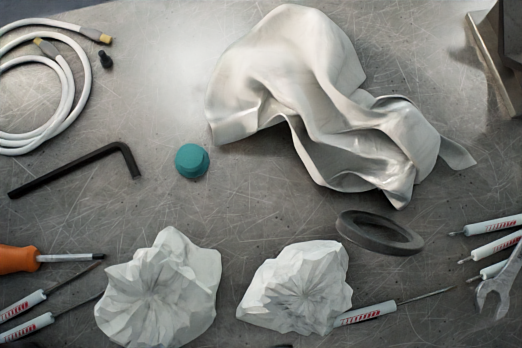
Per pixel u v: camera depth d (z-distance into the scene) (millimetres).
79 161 433
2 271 389
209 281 375
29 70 473
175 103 461
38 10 1559
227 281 409
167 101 462
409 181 392
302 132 440
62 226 421
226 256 416
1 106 459
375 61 479
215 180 437
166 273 329
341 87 452
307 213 429
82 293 403
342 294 346
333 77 415
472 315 399
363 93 450
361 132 430
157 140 449
